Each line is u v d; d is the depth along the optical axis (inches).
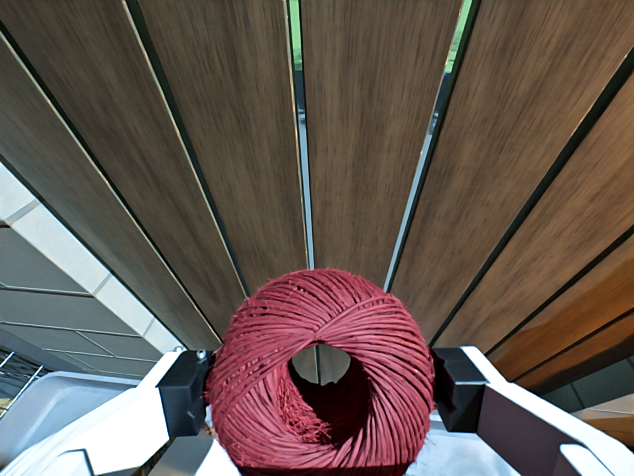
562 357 23.99
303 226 15.47
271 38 9.08
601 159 10.85
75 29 9.51
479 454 13.25
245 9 8.60
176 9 8.78
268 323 2.79
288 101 10.51
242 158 12.61
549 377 27.58
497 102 9.76
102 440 2.31
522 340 22.50
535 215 13.18
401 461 2.59
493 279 17.10
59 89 11.14
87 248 19.88
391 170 12.23
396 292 19.33
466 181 12.23
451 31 8.45
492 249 15.18
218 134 11.85
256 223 15.69
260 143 11.95
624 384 24.00
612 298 17.21
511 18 8.08
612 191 11.82
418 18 8.30
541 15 7.96
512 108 9.85
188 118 11.46
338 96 10.19
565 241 14.18
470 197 12.83
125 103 11.28
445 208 13.45
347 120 10.80
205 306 24.21
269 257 17.93
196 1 8.58
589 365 24.58
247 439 2.55
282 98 10.46
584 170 11.26
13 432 13.55
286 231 15.91
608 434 33.94
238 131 11.65
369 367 2.66
